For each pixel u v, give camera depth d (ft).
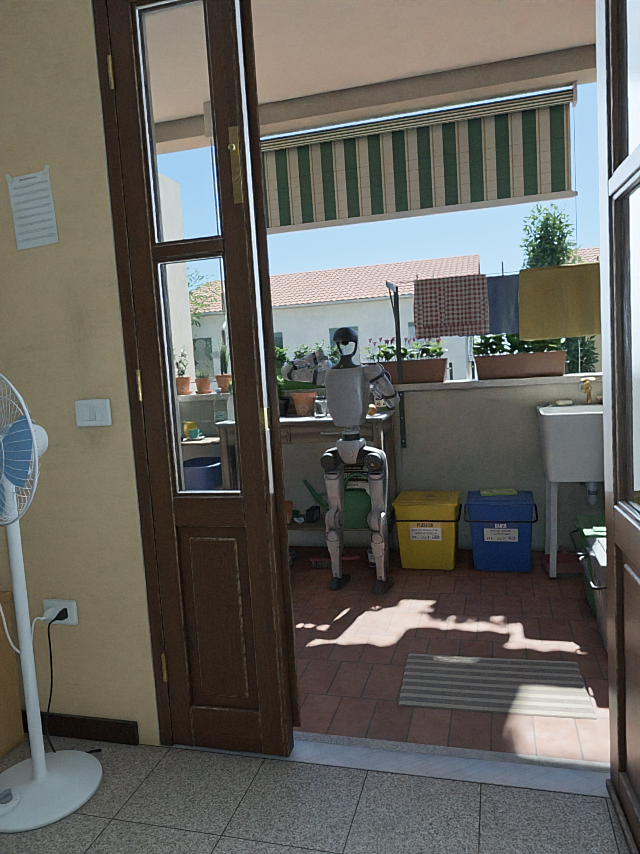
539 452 11.770
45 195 6.111
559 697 6.869
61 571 6.548
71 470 6.380
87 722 6.623
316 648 8.445
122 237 5.958
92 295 6.098
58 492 6.451
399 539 11.363
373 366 10.078
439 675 7.500
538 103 11.589
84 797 5.673
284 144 12.908
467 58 11.047
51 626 6.659
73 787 5.770
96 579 6.445
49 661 6.716
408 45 10.456
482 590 10.138
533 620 8.898
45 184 6.099
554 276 10.440
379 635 8.723
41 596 6.650
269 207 13.358
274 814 5.376
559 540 11.849
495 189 12.150
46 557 6.579
